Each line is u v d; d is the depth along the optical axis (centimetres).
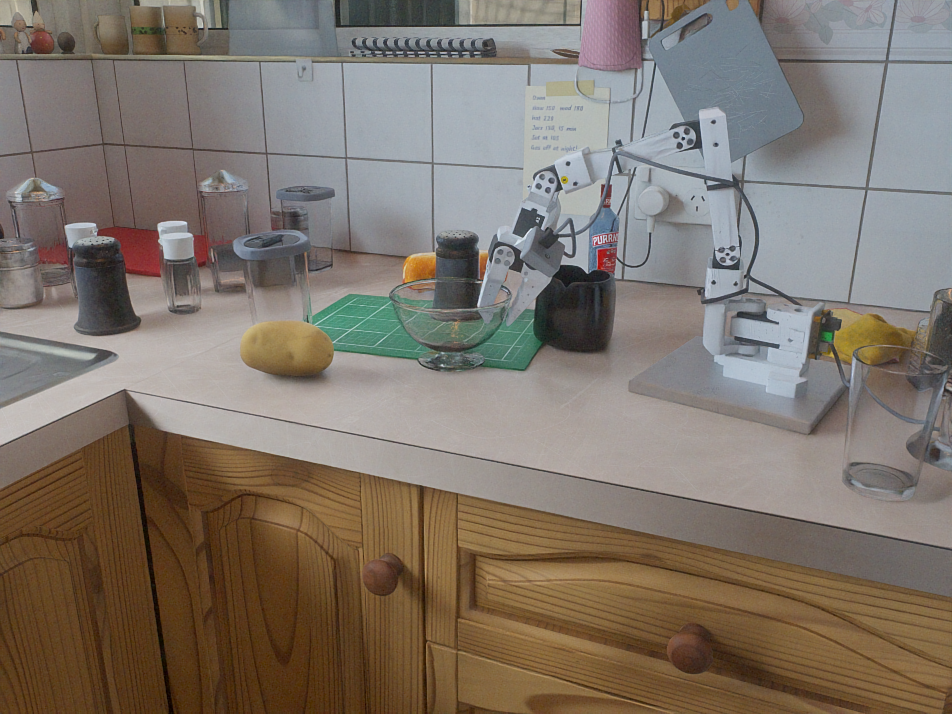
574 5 132.8
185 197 152.4
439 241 102.5
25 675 80.1
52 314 107.8
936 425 77.2
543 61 120.2
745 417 77.8
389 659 84.1
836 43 105.7
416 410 79.6
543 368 90.5
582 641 75.0
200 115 145.7
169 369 89.4
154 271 126.1
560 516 71.2
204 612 93.2
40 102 142.2
